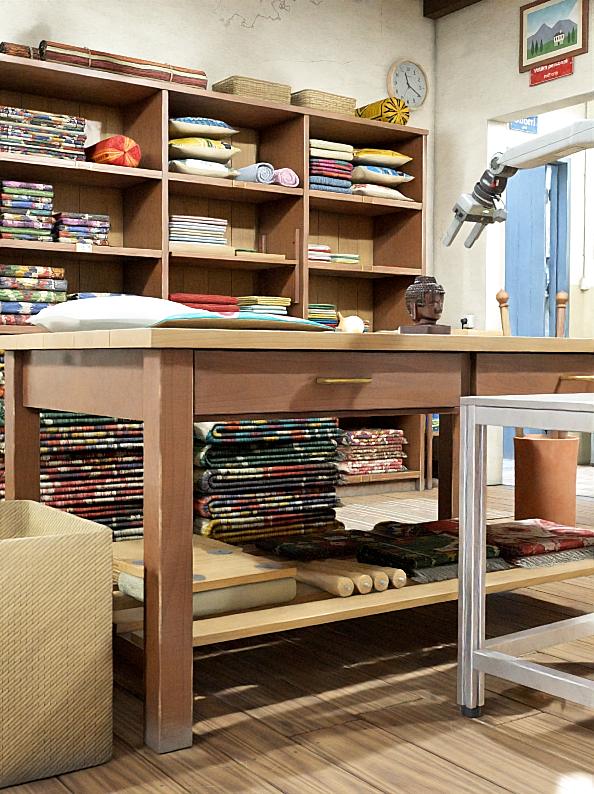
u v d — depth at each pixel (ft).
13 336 7.806
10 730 5.497
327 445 10.821
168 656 5.983
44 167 14.253
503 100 18.294
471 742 6.193
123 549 8.160
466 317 18.964
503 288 18.991
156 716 5.993
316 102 16.817
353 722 6.527
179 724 6.038
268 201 17.234
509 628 8.828
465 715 6.630
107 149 14.500
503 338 7.446
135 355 6.347
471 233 7.994
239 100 15.583
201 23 16.837
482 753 6.022
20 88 14.855
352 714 6.704
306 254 16.429
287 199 16.774
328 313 16.965
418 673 7.559
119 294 14.958
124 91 14.993
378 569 7.767
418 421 17.990
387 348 6.816
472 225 18.990
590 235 22.586
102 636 5.792
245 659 7.884
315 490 10.705
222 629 6.456
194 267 16.845
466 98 19.081
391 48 19.180
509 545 8.578
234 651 8.097
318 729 6.418
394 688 7.208
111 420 9.344
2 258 14.998
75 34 15.588
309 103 16.741
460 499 6.637
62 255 15.015
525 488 11.016
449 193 19.499
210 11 16.928
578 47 16.798
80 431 9.178
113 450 9.447
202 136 15.705
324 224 18.348
